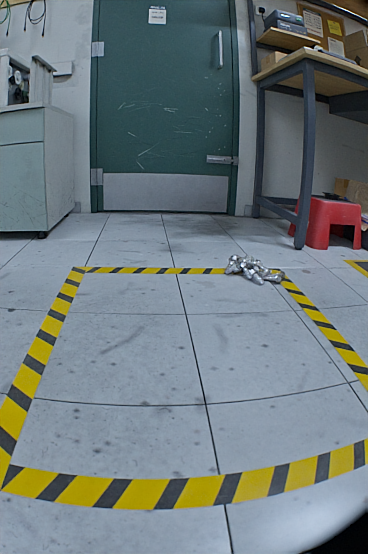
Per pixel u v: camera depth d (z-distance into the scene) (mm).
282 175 1712
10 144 1143
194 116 1606
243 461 335
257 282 902
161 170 1723
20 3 1312
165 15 1374
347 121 1552
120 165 1715
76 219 1662
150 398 470
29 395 459
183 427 408
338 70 912
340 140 1604
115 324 690
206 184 1745
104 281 909
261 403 442
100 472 328
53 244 1242
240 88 1534
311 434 358
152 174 1731
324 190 1731
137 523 252
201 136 1647
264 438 370
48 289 851
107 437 389
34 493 281
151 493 296
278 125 1602
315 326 651
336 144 1616
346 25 1275
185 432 398
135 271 981
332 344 573
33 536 218
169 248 1206
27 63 1248
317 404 417
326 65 911
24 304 762
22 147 1133
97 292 841
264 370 523
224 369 535
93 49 1461
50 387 485
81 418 423
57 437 381
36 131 1110
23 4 1319
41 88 1249
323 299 780
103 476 321
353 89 1143
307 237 1265
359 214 1191
